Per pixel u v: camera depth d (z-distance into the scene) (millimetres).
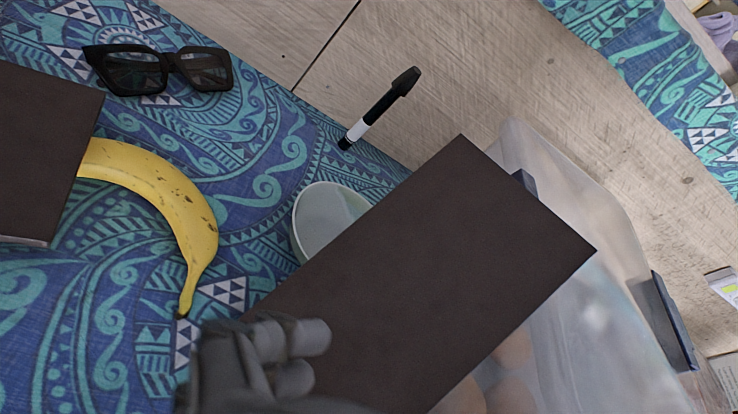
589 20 414
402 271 321
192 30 509
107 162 333
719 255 736
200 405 71
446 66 520
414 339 301
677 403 670
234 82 508
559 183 645
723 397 746
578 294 796
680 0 626
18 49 363
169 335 323
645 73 452
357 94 561
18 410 251
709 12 2111
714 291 817
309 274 330
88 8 429
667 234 708
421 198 341
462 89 541
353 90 557
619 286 833
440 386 287
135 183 345
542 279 304
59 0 413
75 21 412
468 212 331
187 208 354
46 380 266
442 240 325
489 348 292
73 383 273
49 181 282
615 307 872
